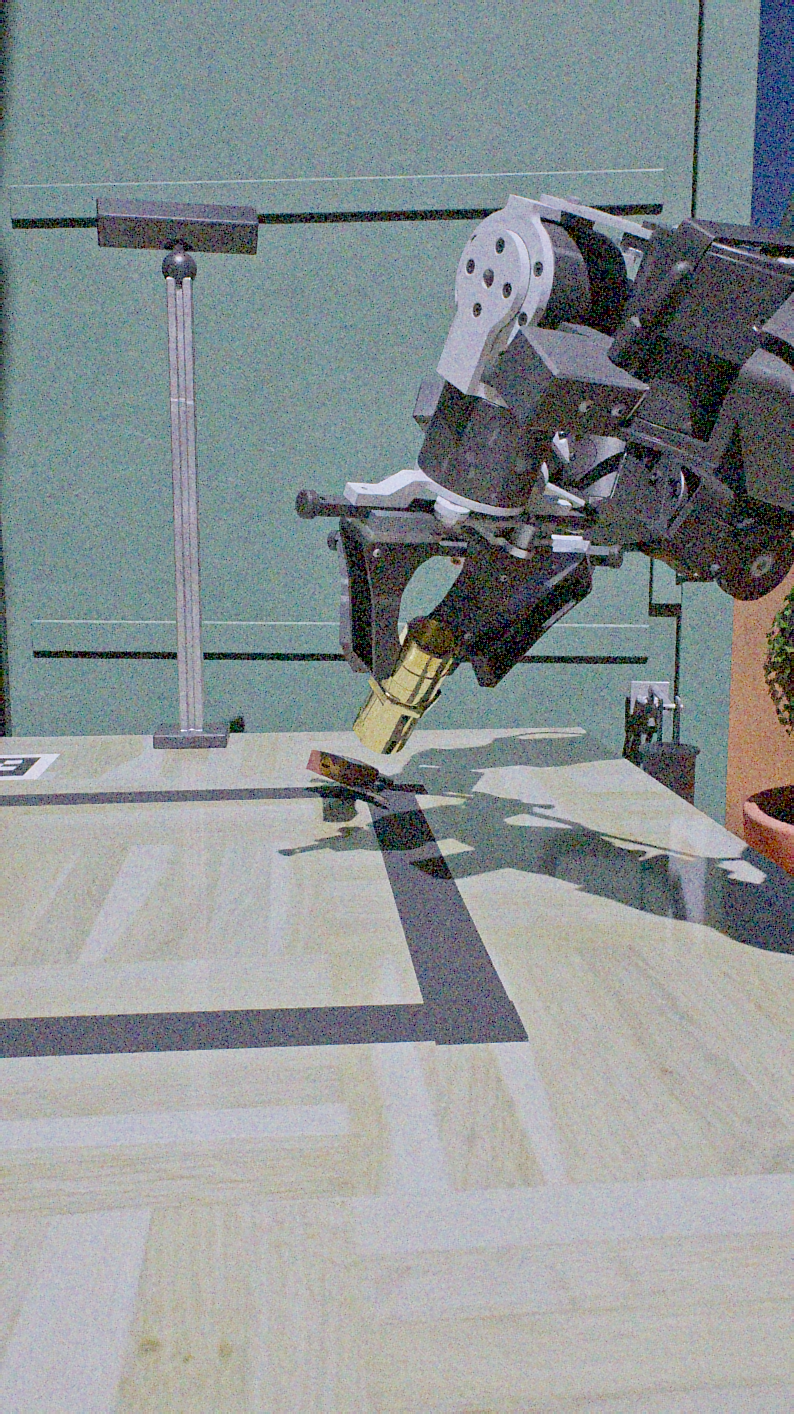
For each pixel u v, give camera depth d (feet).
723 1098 1.278
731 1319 0.927
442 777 2.871
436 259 4.098
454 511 1.766
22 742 3.329
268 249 4.145
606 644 4.218
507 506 1.801
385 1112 1.247
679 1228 1.045
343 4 4.007
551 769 2.963
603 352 1.525
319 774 2.660
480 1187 1.108
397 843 2.281
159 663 4.398
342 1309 0.938
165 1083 1.312
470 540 1.967
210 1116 1.239
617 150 3.994
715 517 2.659
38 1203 1.084
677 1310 0.937
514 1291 0.960
